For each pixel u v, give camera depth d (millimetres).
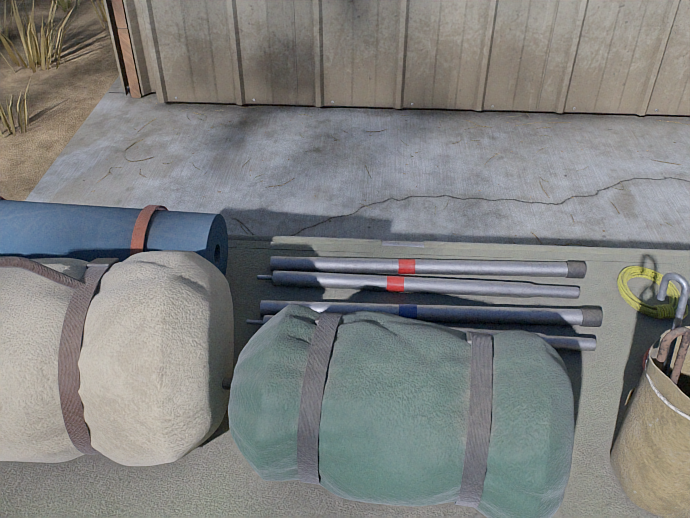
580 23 2366
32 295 848
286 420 794
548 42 2429
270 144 2452
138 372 793
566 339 1078
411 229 2049
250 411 811
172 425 819
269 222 2077
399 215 2106
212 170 2313
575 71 2491
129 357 793
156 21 2469
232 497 885
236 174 2293
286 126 2558
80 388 805
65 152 2409
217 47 2516
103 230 1113
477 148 2428
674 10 2320
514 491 763
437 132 2520
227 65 2558
